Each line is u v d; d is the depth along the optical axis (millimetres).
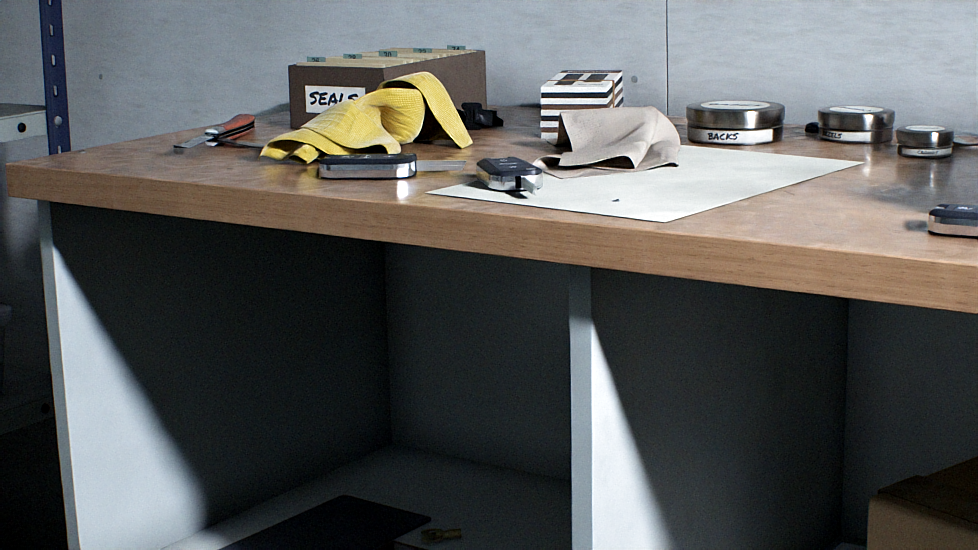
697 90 1573
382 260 1816
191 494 1594
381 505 1664
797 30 1500
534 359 1727
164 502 1563
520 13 1673
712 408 1277
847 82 1481
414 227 1142
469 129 1506
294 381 1710
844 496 1545
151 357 1529
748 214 1075
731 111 1375
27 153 2169
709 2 1547
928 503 1164
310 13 1835
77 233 1436
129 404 1511
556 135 1446
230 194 1240
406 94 1393
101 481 1490
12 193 1393
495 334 1750
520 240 1092
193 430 1588
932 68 1431
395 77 1510
